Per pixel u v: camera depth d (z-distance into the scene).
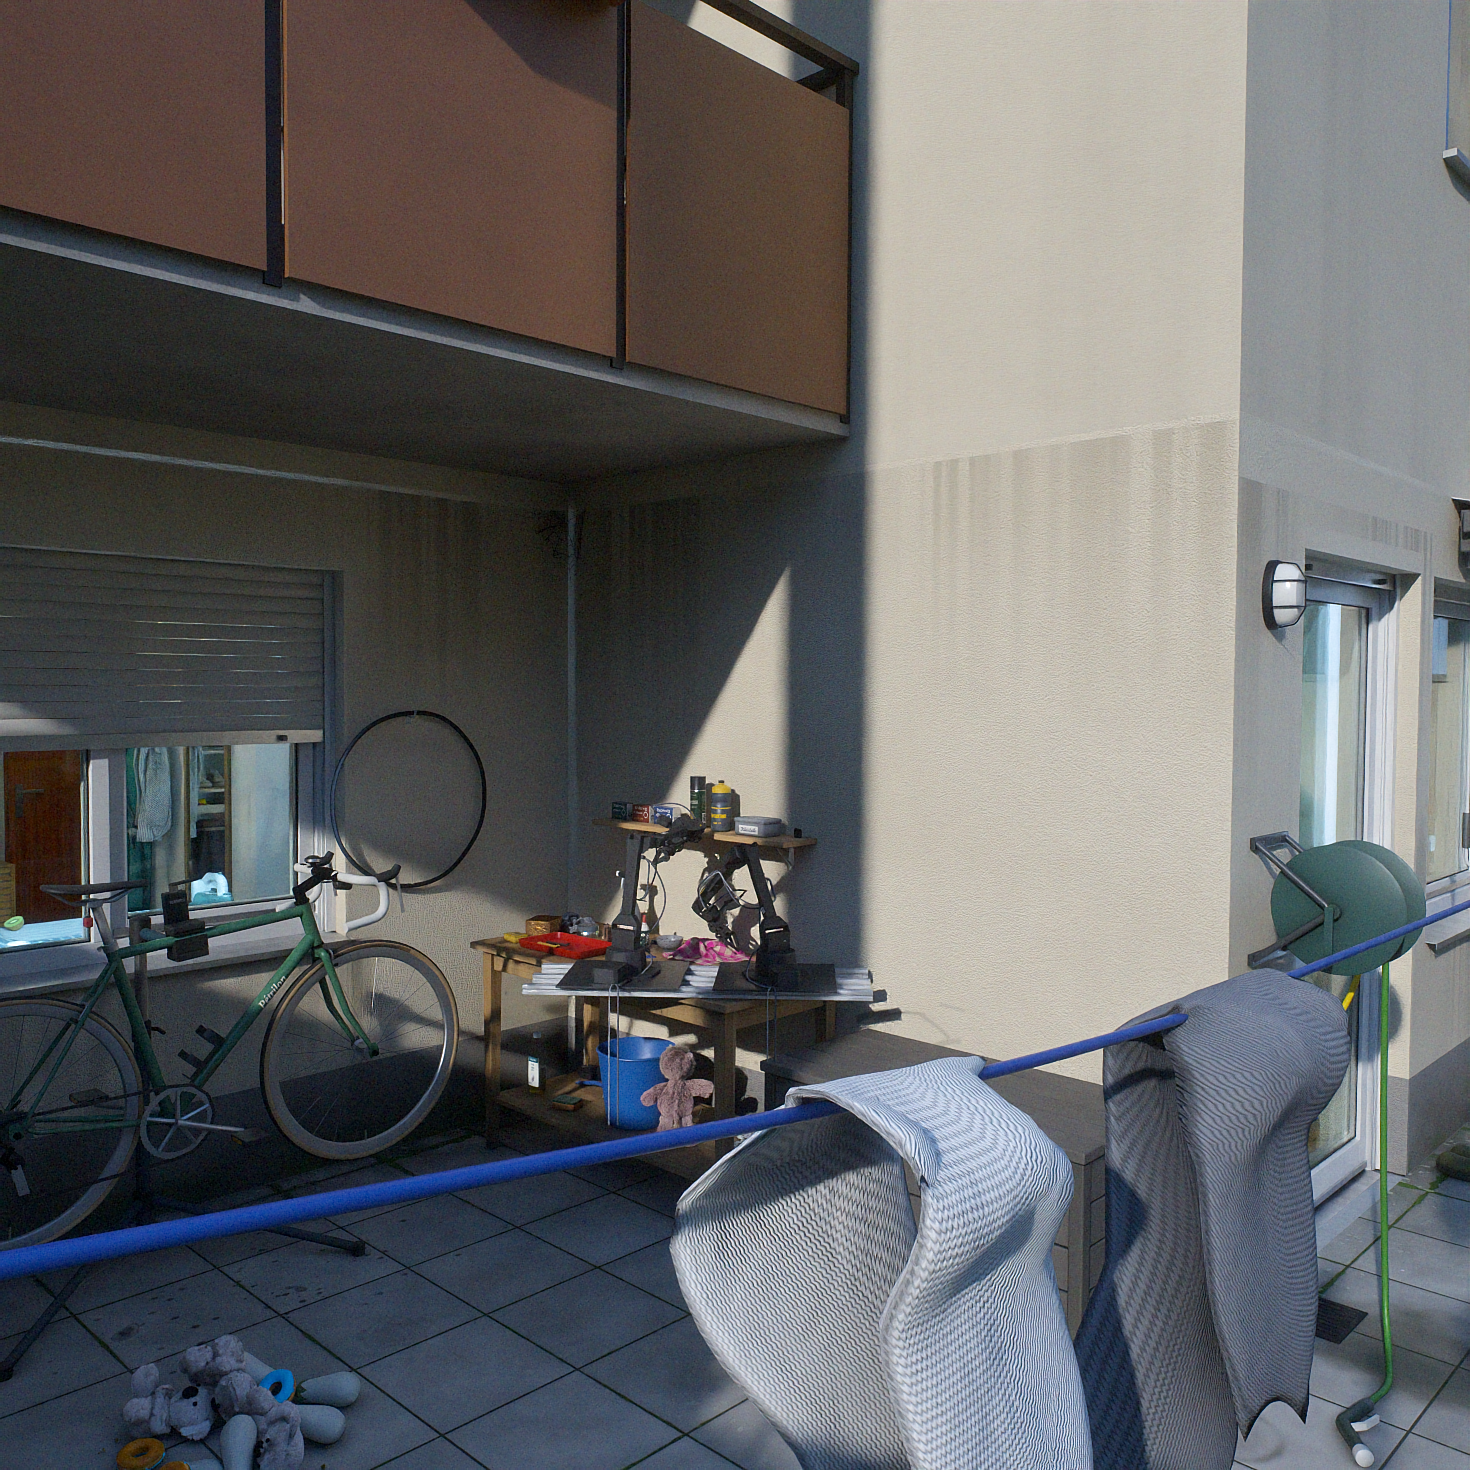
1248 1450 2.904
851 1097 0.300
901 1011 4.133
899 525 4.095
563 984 3.921
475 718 4.972
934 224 3.975
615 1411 3.046
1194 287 3.400
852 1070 3.730
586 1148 0.253
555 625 5.240
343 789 4.586
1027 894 3.798
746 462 4.559
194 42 2.612
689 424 4.033
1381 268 4.077
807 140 3.978
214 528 4.211
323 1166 4.562
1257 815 3.489
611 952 4.029
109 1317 3.483
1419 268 4.353
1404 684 4.517
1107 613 3.597
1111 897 3.608
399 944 3.995
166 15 2.570
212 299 2.745
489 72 3.127
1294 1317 0.441
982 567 3.881
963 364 3.912
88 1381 3.164
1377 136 4.014
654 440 4.300
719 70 3.693
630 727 5.030
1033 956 3.788
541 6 3.234
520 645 5.116
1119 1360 0.439
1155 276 3.476
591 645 5.186
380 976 4.705
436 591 4.828
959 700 3.950
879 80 4.110
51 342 3.100
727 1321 0.318
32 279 2.615
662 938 4.645
